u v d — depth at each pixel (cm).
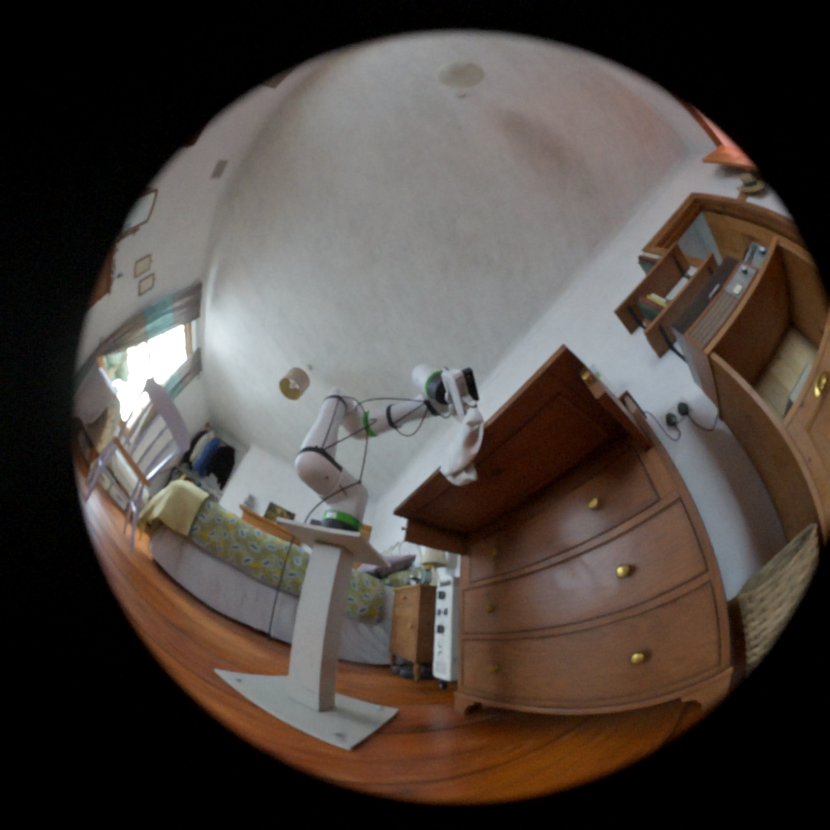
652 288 92.5
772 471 21.7
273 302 192.4
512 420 50.6
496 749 12.7
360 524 70.5
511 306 207.9
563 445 55.8
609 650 26.1
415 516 80.3
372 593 130.6
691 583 21.5
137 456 98.7
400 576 159.3
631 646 23.1
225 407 288.4
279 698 15.3
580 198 132.3
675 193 82.3
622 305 102.4
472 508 75.5
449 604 86.7
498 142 104.2
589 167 108.0
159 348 122.1
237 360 234.0
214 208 86.1
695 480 57.9
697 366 50.9
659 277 87.3
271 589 93.5
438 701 46.1
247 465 317.7
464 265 184.1
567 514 57.0
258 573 91.9
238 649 30.6
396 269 185.3
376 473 377.6
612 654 24.9
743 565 24.8
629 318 106.6
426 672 82.0
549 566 52.5
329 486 65.6
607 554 41.5
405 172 125.0
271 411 293.6
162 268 65.1
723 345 35.1
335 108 57.1
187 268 106.5
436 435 314.2
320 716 15.9
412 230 162.3
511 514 75.0
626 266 131.5
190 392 216.2
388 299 203.7
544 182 127.5
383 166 118.6
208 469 253.4
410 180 130.7
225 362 233.6
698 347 41.8
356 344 233.1
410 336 229.2
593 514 50.3
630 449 49.0
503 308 209.6
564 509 58.7
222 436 329.3
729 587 25.4
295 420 304.5
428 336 229.4
